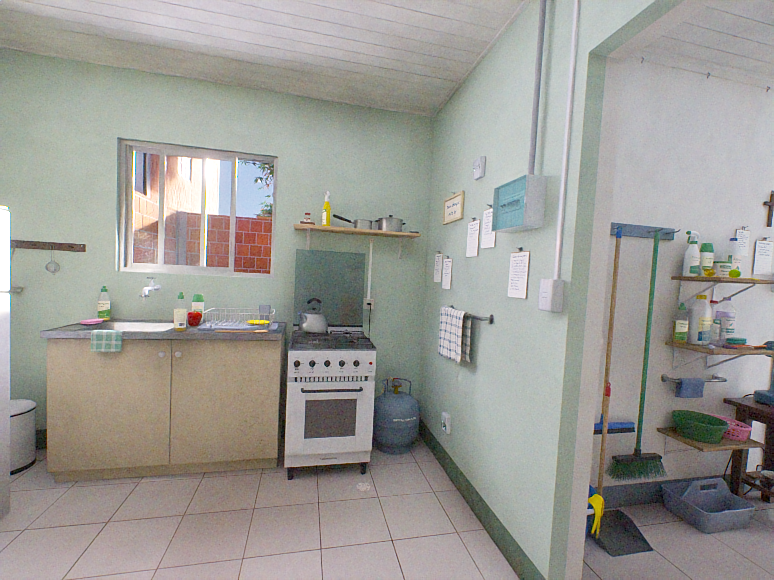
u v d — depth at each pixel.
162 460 2.039
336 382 2.090
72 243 2.272
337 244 2.661
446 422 2.238
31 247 2.224
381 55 2.041
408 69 2.165
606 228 1.293
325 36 1.901
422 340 2.836
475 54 1.989
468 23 1.751
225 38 1.962
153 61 2.217
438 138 2.656
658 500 2.078
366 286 2.729
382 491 2.048
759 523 1.934
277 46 2.007
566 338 1.284
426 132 2.760
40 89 2.198
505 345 1.669
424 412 2.725
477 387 1.919
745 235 2.096
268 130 2.505
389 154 2.706
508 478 1.604
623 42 1.175
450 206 2.355
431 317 2.655
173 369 2.022
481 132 1.987
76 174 2.267
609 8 1.152
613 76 1.261
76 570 1.425
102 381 1.947
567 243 1.297
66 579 1.383
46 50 2.159
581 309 1.290
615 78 1.263
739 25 1.674
